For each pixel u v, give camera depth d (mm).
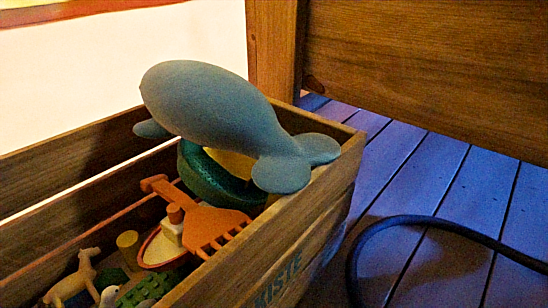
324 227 382
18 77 387
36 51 391
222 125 306
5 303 388
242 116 305
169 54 544
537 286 462
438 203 612
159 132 377
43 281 416
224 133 308
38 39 387
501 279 472
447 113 432
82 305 405
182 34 550
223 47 651
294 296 402
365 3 440
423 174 689
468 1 359
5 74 375
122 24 473
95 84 471
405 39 425
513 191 642
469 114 413
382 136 827
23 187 351
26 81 395
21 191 351
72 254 435
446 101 426
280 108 430
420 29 407
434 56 410
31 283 404
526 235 543
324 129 391
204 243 329
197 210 387
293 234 306
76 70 440
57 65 416
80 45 434
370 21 446
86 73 454
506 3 337
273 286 322
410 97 458
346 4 459
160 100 341
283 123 440
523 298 446
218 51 646
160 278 423
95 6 436
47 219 387
